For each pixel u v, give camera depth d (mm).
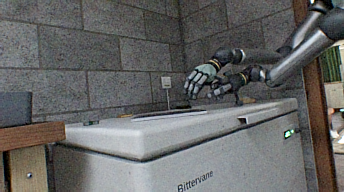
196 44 1690
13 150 471
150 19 1575
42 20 1072
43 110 1033
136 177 435
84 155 610
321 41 671
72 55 1157
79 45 1190
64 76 1117
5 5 969
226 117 645
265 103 885
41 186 500
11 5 986
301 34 995
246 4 1387
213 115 612
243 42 1414
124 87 1361
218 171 595
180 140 501
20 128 448
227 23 1492
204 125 569
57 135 496
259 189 746
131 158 468
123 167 464
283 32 1237
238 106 874
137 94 1423
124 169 462
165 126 480
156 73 1558
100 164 541
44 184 505
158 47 1599
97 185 559
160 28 1635
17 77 974
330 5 986
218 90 799
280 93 1264
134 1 1491
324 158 1144
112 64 1320
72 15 1180
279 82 820
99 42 1276
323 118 1141
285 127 973
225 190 608
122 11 1413
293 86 1213
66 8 1161
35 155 499
